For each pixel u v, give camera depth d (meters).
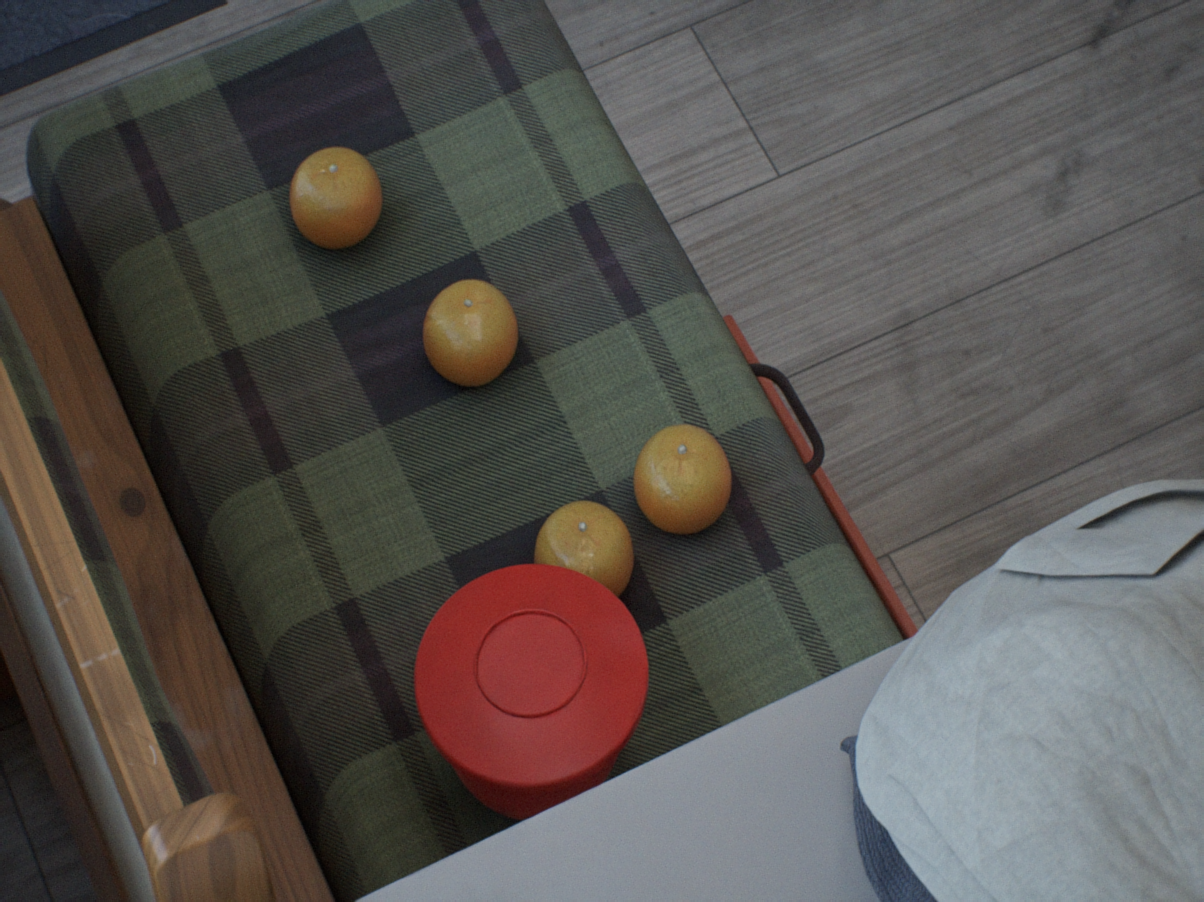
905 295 3.113
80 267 2.493
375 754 2.211
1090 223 3.154
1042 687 1.626
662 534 2.301
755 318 3.104
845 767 1.817
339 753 2.214
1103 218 3.157
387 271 2.440
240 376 2.386
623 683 2.127
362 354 2.397
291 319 2.415
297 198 2.427
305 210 2.422
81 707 1.949
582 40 3.297
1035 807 1.599
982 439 3.022
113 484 2.421
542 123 2.508
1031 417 3.033
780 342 3.088
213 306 2.418
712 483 2.272
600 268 2.433
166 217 2.466
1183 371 3.057
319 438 2.353
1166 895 1.576
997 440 3.020
